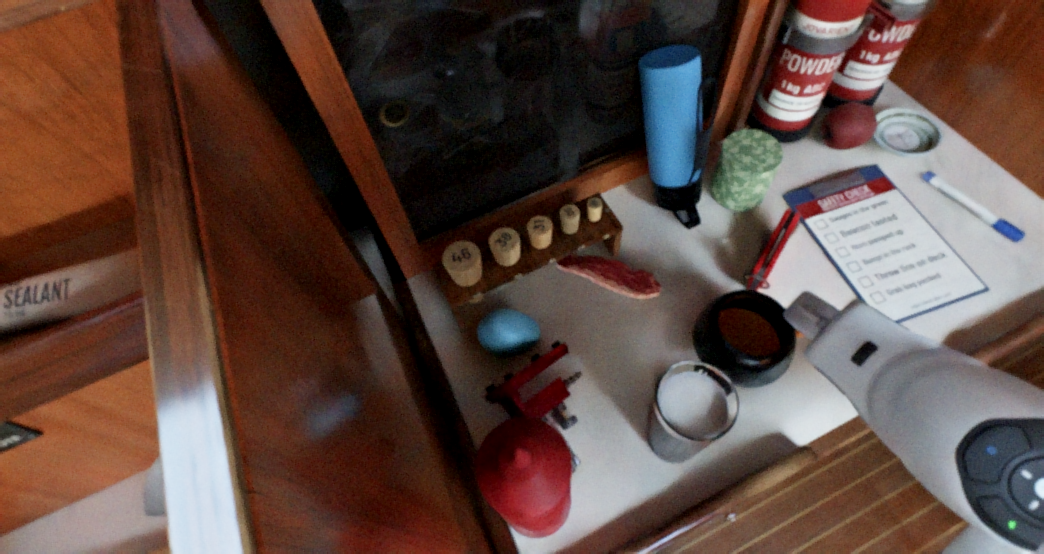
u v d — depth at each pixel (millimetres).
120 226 390
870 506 1372
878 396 398
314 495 158
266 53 817
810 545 1340
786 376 648
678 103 633
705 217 772
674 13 806
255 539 115
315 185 444
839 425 615
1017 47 697
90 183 364
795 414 625
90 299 348
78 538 643
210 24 308
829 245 728
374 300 496
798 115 757
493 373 681
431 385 654
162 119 180
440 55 675
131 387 543
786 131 779
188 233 154
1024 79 704
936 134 787
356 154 555
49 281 351
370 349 360
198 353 134
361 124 530
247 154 259
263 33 796
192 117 200
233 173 221
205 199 176
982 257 704
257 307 180
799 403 631
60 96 316
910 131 808
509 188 785
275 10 416
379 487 231
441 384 646
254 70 827
